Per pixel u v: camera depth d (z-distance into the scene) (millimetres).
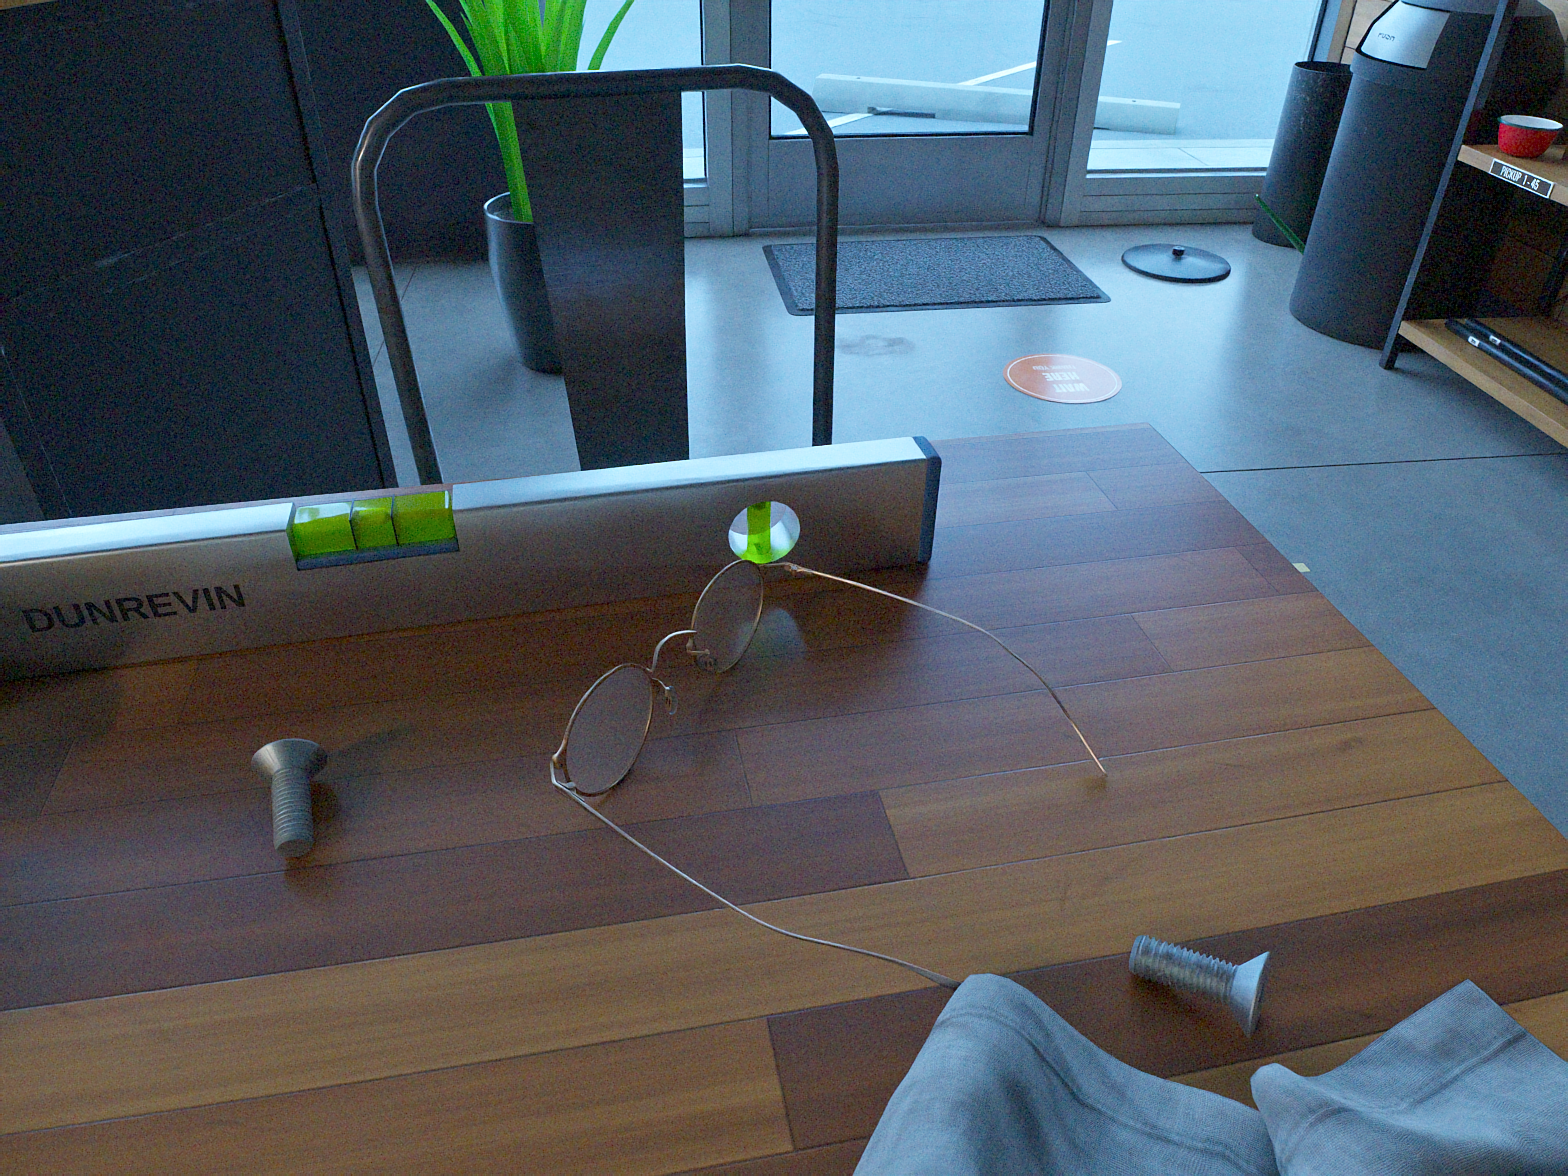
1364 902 325
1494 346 2212
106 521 495
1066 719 391
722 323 2636
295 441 1517
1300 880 332
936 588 456
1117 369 2436
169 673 407
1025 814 354
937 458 441
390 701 396
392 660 415
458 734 382
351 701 396
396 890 326
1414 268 2328
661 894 326
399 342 837
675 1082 278
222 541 390
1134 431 574
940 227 3248
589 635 429
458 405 2267
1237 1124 257
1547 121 2091
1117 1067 277
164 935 312
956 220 3270
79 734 380
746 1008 295
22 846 338
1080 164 3181
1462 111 2230
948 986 292
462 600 428
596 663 415
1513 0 2005
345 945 310
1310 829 349
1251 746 380
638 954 309
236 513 403
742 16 2846
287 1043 285
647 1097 274
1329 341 2584
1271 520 1918
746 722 388
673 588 448
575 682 405
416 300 2755
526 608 437
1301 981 302
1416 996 298
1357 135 2405
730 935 315
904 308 2716
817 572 415
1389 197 2381
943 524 497
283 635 418
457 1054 283
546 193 829
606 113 820
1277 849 342
